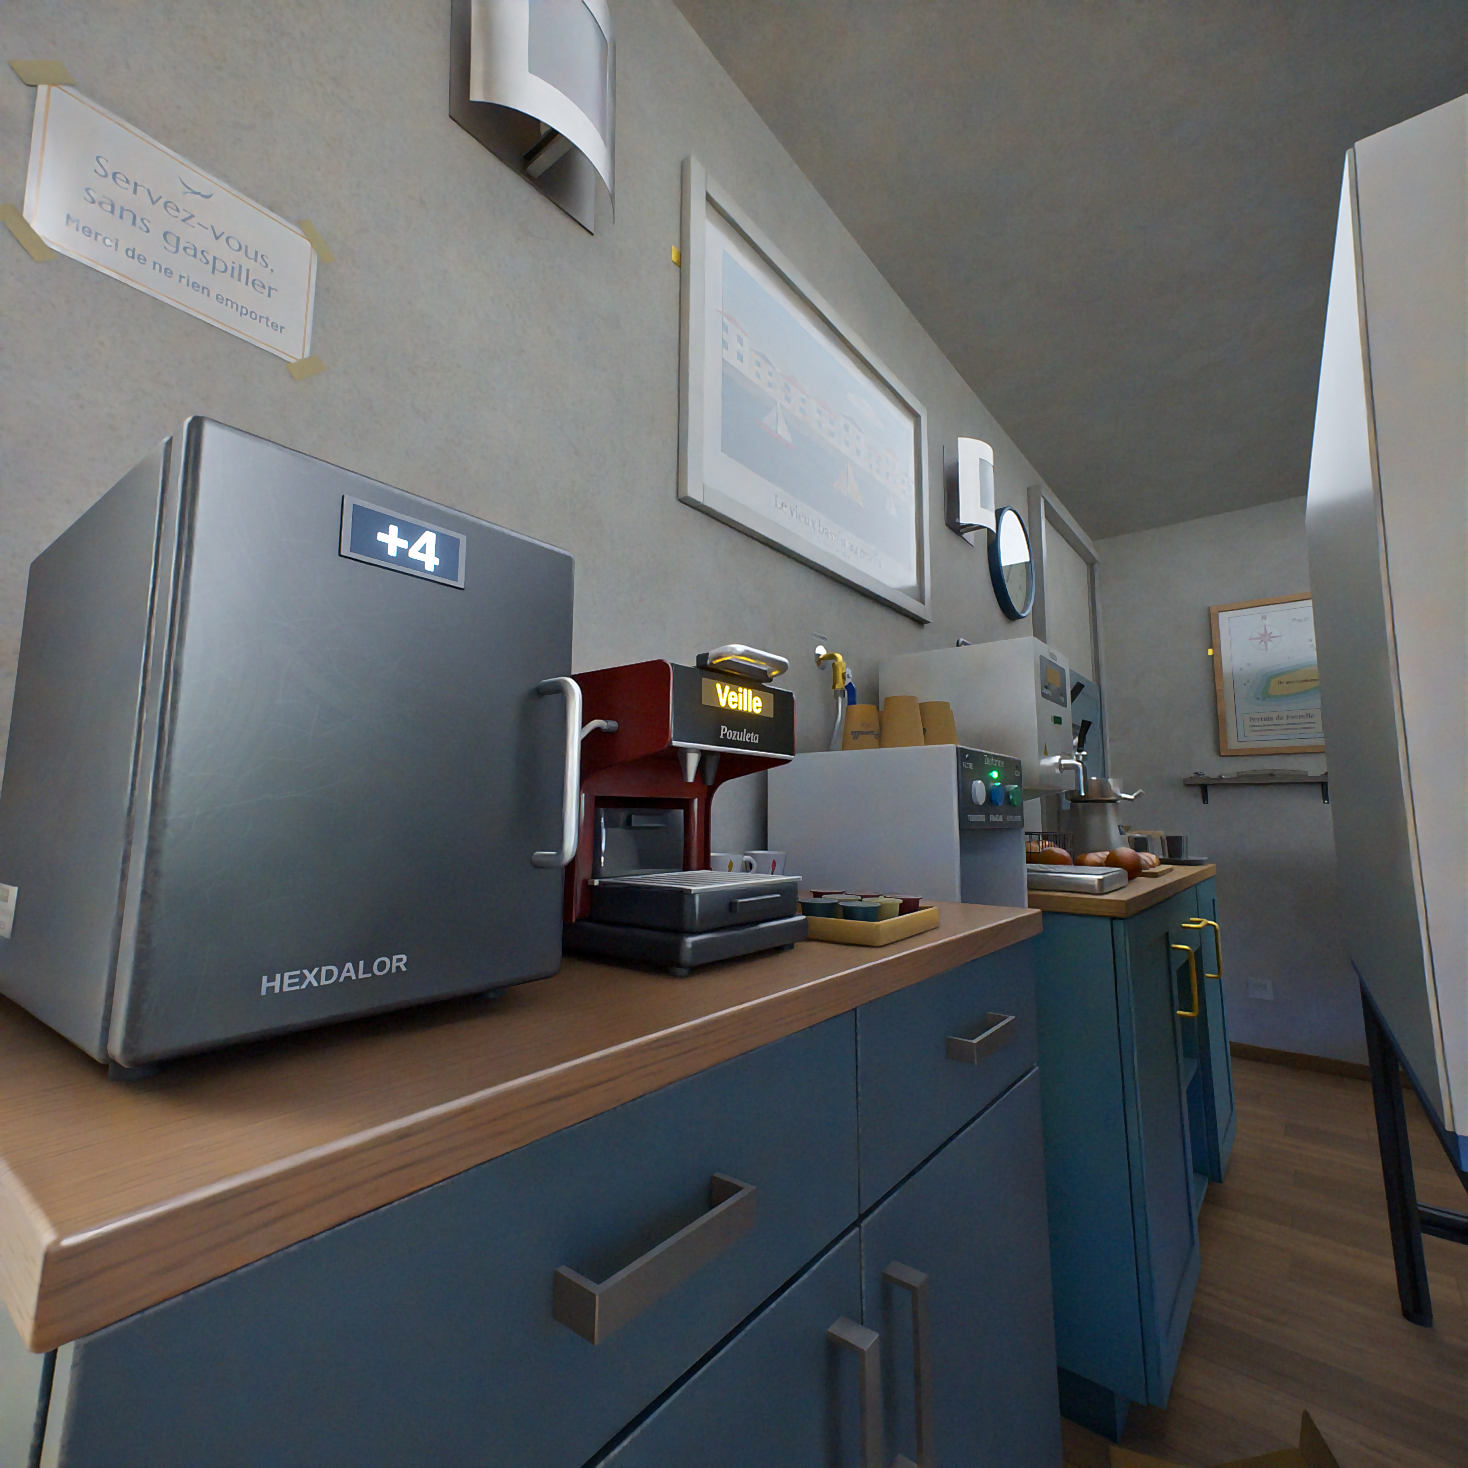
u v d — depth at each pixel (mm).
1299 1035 3113
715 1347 440
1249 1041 3210
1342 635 1184
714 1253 393
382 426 839
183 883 318
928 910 767
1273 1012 3170
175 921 315
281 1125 283
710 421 1301
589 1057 362
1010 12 1341
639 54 1240
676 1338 409
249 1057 363
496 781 441
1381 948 1049
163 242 690
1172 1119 1495
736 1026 450
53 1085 330
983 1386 723
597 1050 369
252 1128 281
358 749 379
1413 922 763
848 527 1683
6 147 616
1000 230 1811
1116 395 2503
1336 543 1169
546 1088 339
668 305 1252
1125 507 3390
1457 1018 709
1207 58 1425
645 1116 401
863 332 1843
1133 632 3638
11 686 589
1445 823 726
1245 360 2325
